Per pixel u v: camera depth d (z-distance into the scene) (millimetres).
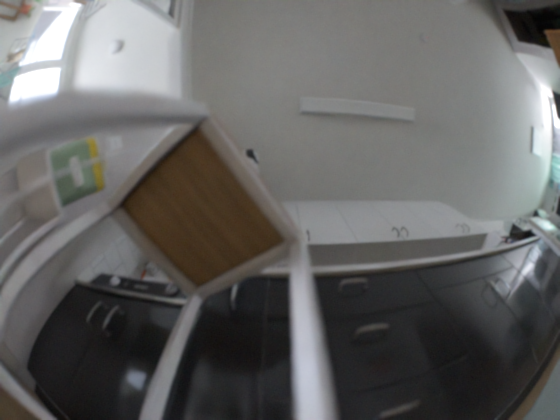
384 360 394
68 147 359
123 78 1542
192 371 375
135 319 489
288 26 1433
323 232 1495
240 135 1873
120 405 231
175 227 469
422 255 1435
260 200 410
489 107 1607
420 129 1815
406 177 2042
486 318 414
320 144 1914
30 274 157
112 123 133
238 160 376
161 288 681
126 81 1562
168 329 479
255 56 1560
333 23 1407
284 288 658
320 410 142
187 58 1497
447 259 707
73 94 80
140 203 442
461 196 2130
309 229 1541
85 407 156
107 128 132
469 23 1110
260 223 465
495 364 250
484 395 181
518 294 435
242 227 469
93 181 466
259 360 420
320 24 1418
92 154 448
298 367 200
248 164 409
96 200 740
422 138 1855
